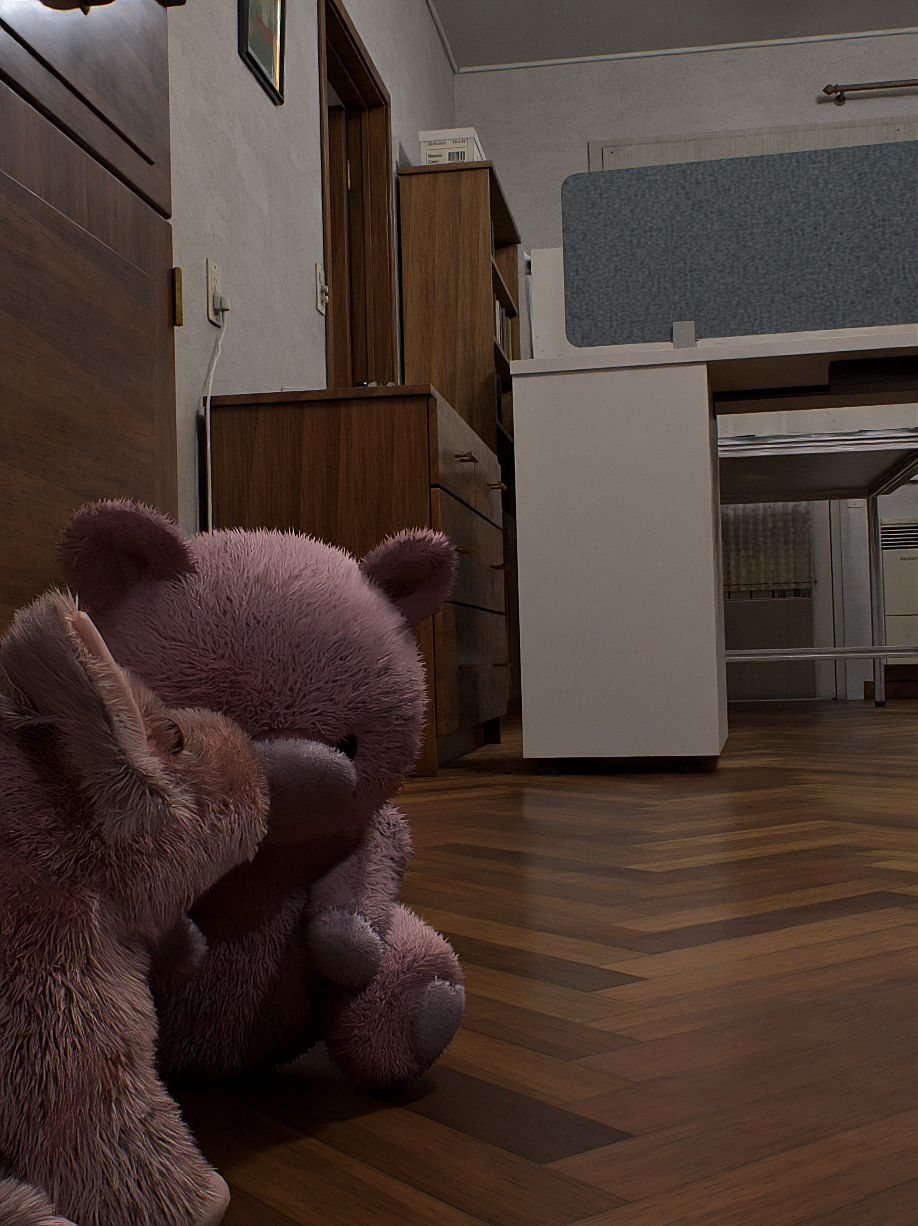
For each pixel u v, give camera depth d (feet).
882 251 8.210
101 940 1.598
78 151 3.654
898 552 19.168
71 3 3.616
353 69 14.448
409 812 6.642
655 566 8.364
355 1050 2.246
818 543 19.848
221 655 2.009
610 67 20.434
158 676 2.010
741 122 20.137
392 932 2.317
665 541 8.355
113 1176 1.592
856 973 3.099
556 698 8.465
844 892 4.132
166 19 4.344
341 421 8.771
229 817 1.838
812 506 19.874
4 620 3.139
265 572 2.072
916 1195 1.836
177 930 2.108
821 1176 1.911
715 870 4.617
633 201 8.513
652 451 8.384
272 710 2.030
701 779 7.941
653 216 8.486
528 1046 2.590
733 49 20.181
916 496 19.644
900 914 3.768
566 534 8.477
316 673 2.045
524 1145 2.065
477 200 15.677
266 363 10.565
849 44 19.944
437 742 8.686
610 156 20.327
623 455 8.419
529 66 20.556
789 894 4.124
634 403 8.413
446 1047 2.391
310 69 12.198
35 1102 1.518
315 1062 2.525
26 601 3.249
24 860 1.566
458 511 9.423
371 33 14.863
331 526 8.762
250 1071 2.389
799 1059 2.460
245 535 2.123
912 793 6.864
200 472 9.001
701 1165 1.965
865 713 15.384
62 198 3.547
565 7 18.876
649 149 20.247
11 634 1.583
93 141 3.753
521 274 20.544
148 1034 1.724
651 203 8.491
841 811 6.189
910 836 5.311
